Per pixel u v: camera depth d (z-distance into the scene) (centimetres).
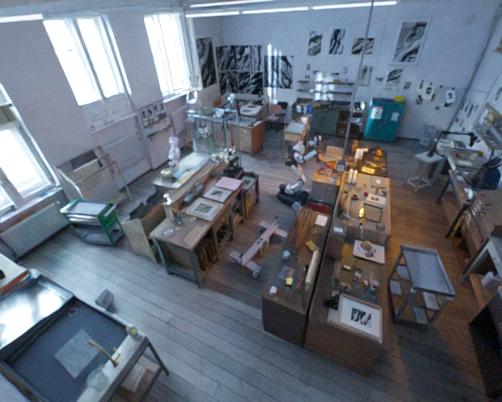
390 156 683.4
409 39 639.2
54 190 454.2
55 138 436.7
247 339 311.5
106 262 423.0
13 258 425.9
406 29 631.5
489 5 550.8
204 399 264.2
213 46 807.4
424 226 458.7
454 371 274.5
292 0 702.9
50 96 417.1
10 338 228.4
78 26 445.1
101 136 528.6
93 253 441.3
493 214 325.3
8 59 359.9
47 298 270.7
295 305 263.8
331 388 267.0
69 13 200.9
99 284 387.7
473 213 371.3
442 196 495.1
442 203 509.9
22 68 376.4
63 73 428.0
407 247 315.7
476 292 323.0
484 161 468.2
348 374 276.6
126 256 431.9
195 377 280.8
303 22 719.9
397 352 292.2
